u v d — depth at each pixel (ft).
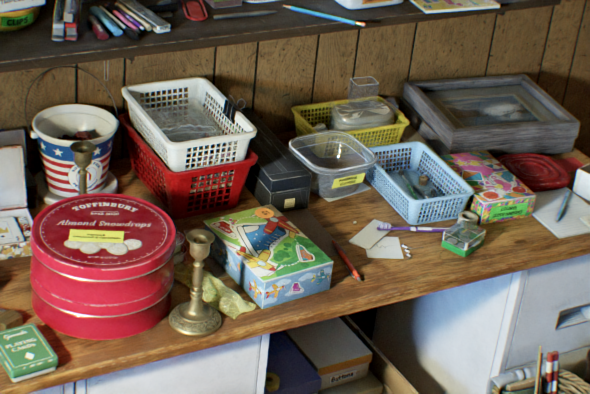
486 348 8.347
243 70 8.416
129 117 7.979
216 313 6.709
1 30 6.661
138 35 6.810
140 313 6.497
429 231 7.772
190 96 8.104
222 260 7.161
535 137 8.753
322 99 8.891
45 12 6.970
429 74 9.287
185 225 7.574
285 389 8.283
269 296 6.845
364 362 8.733
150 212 6.782
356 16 7.392
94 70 7.840
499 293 8.104
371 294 7.105
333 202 8.005
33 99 7.727
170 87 8.006
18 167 7.371
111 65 7.884
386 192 8.175
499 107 9.066
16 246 7.038
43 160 7.595
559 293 8.162
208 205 7.673
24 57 6.405
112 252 6.391
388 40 8.922
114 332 6.473
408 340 9.255
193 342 6.549
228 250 7.067
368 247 7.532
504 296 8.059
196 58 8.178
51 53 6.483
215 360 6.881
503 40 9.494
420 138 8.933
